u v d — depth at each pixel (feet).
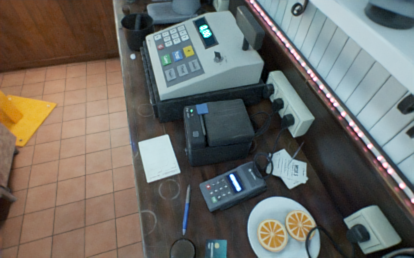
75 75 8.097
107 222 5.308
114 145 6.518
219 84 2.545
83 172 5.995
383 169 1.663
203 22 2.905
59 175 5.912
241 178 2.193
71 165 6.093
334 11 1.224
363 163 1.817
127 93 2.975
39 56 7.953
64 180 5.843
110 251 4.966
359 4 1.190
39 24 7.203
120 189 5.782
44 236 5.070
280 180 2.370
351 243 1.847
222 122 2.187
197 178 2.336
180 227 2.052
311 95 2.246
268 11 2.785
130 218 5.387
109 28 7.910
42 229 5.151
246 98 2.812
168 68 2.594
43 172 5.937
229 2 3.685
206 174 2.367
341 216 2.184
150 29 3.311
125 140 6.636
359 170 1.869
